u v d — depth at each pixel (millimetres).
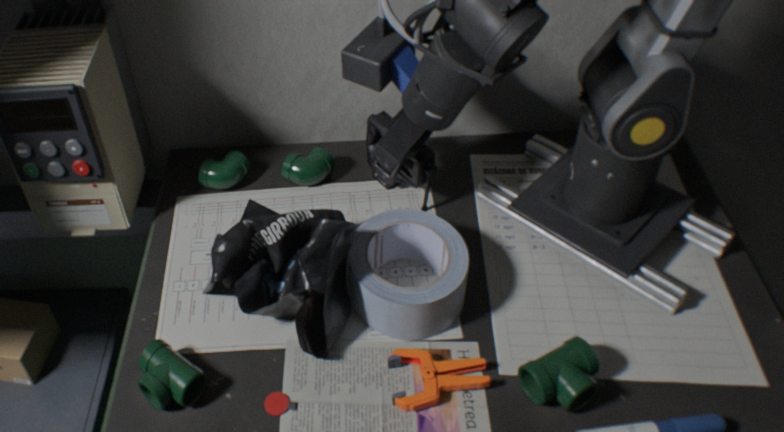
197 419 624
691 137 829
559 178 737
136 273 1071
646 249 658
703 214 714
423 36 641
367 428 596
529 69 787
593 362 583
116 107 766
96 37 727
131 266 1061
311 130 867
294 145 872
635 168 633
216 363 662
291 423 609
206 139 890
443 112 647
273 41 791
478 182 785
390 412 604
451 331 654
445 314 638
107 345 1019
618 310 647
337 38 782
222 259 669
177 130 885
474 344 641
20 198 945
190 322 700
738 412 566
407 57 673
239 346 671
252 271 682
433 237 680
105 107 731
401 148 656
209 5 768
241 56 807
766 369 589
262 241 703
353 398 618
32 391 979
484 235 730
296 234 707
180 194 835
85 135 704
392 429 593
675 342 617
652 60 567
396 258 721
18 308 1009
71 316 1065
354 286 661
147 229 930
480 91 811
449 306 634
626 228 673
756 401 571
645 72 570
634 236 670
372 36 684
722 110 801
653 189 704
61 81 676
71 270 1079
